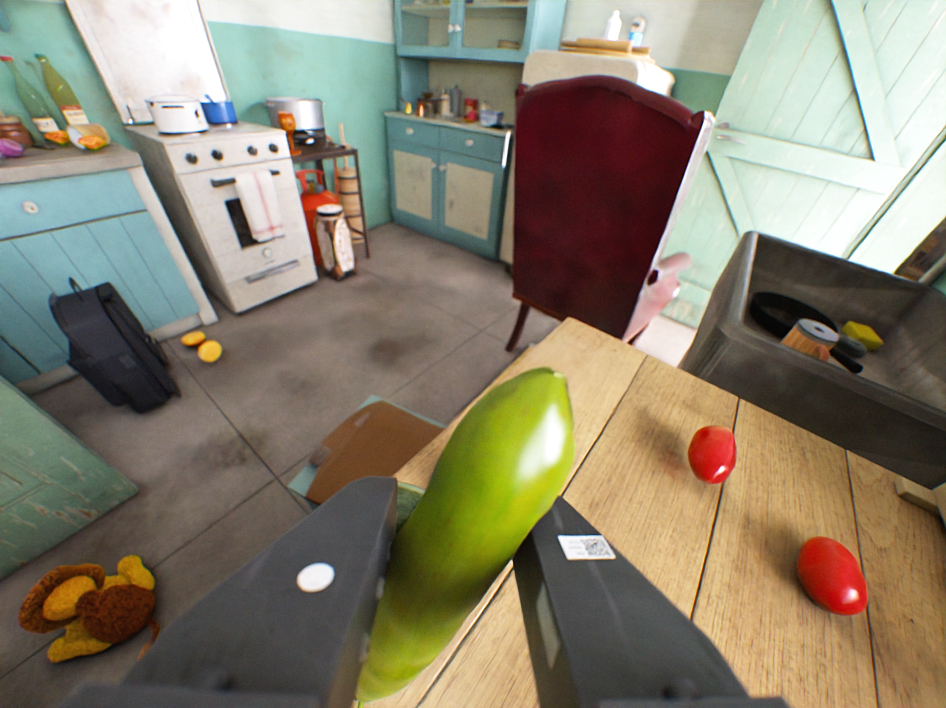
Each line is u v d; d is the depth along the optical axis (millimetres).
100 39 1184
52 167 991
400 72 2228
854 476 355
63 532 857
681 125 730
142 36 1267
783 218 1508
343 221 1908
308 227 2020
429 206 2525
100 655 707
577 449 357
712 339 529
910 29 1023
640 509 310
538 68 1446
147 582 797
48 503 802
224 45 1509
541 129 962
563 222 1127
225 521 976
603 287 1191
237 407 1301
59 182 1026
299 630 59
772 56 1253
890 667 222
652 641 64
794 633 237
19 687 645
